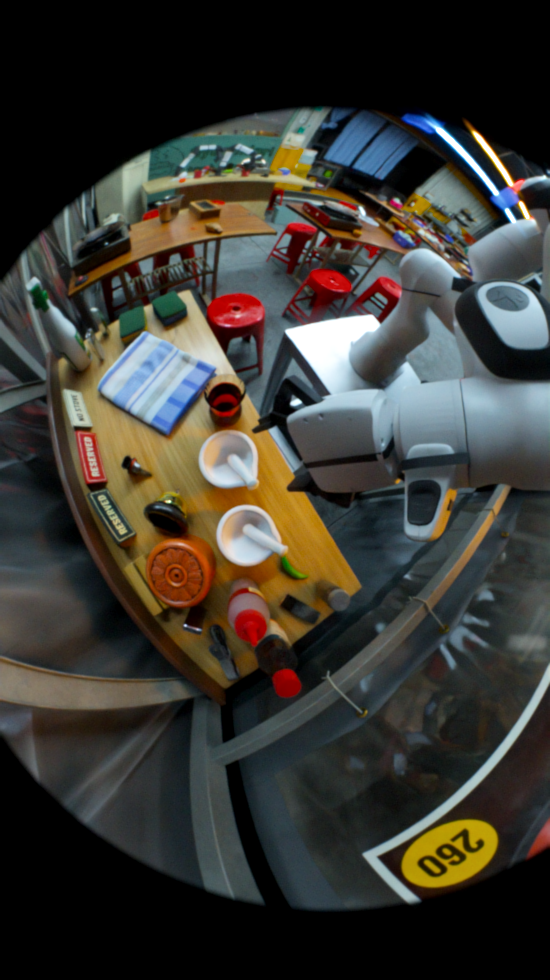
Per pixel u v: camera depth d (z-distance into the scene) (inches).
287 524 16.71
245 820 18.28
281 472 16.64
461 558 16.20
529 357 3.10
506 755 2.37
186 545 10.43
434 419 5.06
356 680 11.86
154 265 25.06
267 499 16.15
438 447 5.14
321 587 16.23
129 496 11.79
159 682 9.49
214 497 14.55
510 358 3.43
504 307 3.05
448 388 4.95
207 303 40.36
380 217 88.36
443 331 86.08
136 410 11.42
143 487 12.29
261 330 34.14
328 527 55.15
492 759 2.54
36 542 10.98
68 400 7.62
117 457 11.30
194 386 13.16
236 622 9.48
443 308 11.75
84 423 9.18
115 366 9.89
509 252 4.81
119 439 11.31
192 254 26.48
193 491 13.91
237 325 29.21
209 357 14.16
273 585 16.05
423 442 5.40
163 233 11.09
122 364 10.30
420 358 74.14
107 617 30.84
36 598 8.11
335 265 50.64
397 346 17.72
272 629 13.28
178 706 35.05
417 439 5.46
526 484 4.54
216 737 9.96
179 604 9.95
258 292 47.49
